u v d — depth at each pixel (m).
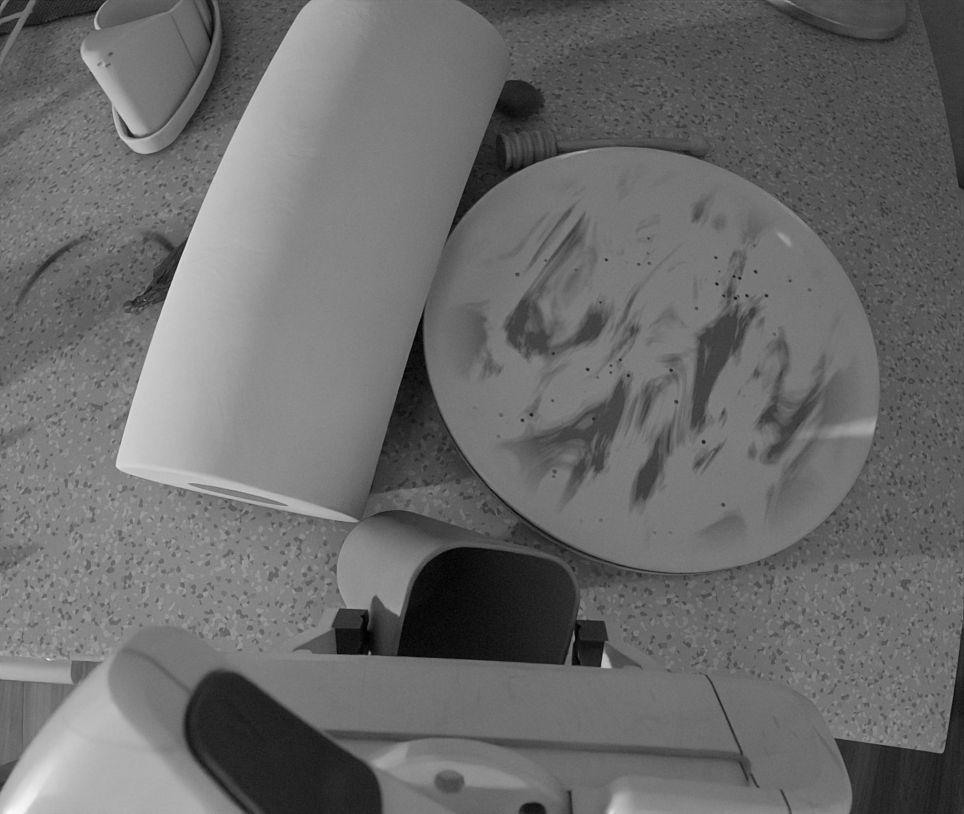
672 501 0.317
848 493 0.341
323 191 0.208
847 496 0.342
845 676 0.359
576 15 0.276
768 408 0.313
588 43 0.282
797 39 0.282
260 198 0.207
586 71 0.287
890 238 0.314
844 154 0.302
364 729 0.186
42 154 0.272
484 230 0.280
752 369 0.309
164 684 0.090
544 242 0.290
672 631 0.349
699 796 0.157
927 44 0.280
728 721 0.197
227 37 0.265
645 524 0.315
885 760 1.336
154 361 0.229
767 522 0.315
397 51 0.193
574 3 0.274
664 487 0.316
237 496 0.289
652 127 0.296
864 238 0.314
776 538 0.313
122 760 0.087
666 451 0.315
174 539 0.325
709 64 0.287
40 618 0.326
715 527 0.317
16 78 0.253
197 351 0.220
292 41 0.196
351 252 0.220
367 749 0.184
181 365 0.222
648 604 0.346
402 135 0.210
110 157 0.278
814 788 0.165
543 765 0.183
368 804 0.105
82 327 0.299
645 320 0.302
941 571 0.352
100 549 0.323
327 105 0.197
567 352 0.304
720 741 0.190
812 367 0.307
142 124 0.253
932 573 0.352
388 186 0.216
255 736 0.098
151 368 0.230
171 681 0.091
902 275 0.319
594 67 0.286
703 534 0.316
